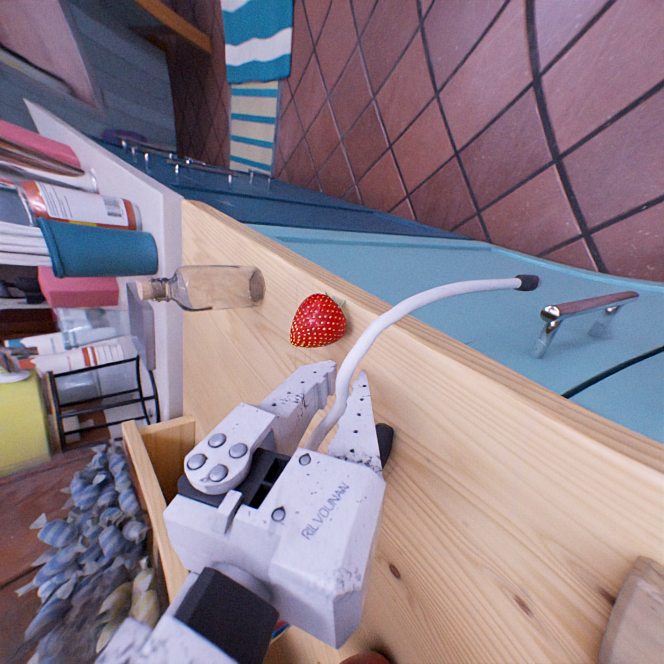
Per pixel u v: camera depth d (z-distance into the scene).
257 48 1.819
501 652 0.185
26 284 0.790
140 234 0.514
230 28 1.978
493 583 0.179
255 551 0.101
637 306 0.503
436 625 0.215
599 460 0.136
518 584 0.170
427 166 1.165
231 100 2.127
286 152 1.778
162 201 0.472
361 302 0.231
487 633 0.189
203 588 0.093
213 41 2.179
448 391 0.181
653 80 0.808
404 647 0.241
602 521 0.140
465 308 0.381
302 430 0.163
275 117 1.797
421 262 0.569
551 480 0.149
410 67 1.174
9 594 0.596
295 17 1.583
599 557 0.144
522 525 0.162
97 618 0.346
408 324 0.211
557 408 0.153
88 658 0.451
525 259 0.819
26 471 0.747
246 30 1.867
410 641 0.235
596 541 0.143
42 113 1.122
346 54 1.380
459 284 0.191
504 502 0.167
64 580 0.401
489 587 0.182
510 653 0.182
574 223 0.880
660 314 0.472
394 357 0.207
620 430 0.148
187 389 0.582
